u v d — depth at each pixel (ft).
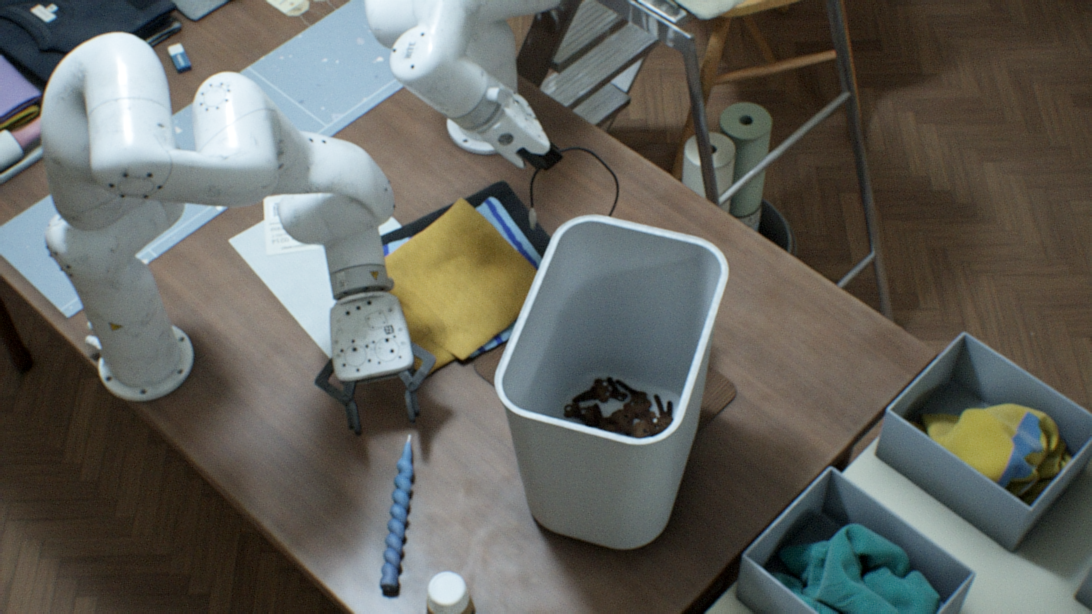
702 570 5.834
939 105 10.851
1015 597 5.721
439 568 5.875
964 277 9.844
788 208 10.271
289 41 7.827
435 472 6.152
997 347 9.481
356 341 6.073
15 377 9.570
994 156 10.517
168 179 4.924
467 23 5.654
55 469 9.125
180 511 8.912
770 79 11.074
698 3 7.115
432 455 6.204
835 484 5.755
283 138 5.348
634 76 9.792
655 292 5.868
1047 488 5.629
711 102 10.943
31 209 7.134
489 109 5.821
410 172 7.220
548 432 5.207
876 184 10.385
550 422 5.107
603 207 7.040
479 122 5.847
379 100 7.529
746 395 6.344
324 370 6.105
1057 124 10.694
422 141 7.349
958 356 6.210
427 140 7.352
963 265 9.908
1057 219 10.134
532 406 5.796
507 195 7.008
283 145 5.360
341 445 6.249
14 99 7.469
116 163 4.823
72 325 6.694
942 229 10.110
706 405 6.306
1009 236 10.053
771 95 10.969
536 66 8.080
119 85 4.916
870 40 11.308
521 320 5.383
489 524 5.991
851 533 5.561
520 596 5.788
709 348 5.720
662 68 11.185
